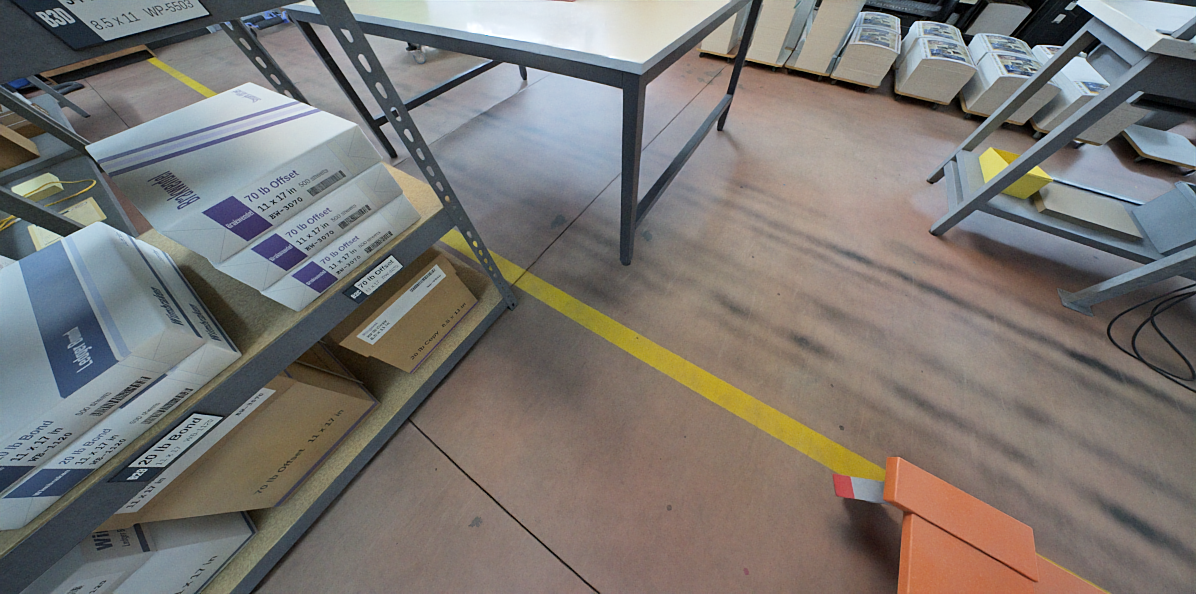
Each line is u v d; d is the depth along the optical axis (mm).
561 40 644
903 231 1259
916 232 1254
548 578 654
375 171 499
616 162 1576
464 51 776
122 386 344
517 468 786
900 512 703
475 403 885
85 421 327
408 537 699
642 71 569
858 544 672
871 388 882
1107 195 1093
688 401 878
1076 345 936
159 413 383
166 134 455
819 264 1162
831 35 1913
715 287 1109
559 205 1388
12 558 309
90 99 2412
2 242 1064
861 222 1294
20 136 1487
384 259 567
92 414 330
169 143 437
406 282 694
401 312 713
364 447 732
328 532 703
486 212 1372
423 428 845
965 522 540
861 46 1862
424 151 541
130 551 446
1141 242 946
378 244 559
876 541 673
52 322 364
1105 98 746
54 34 219
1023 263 1144
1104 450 757
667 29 678
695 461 787
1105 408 819
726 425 837
